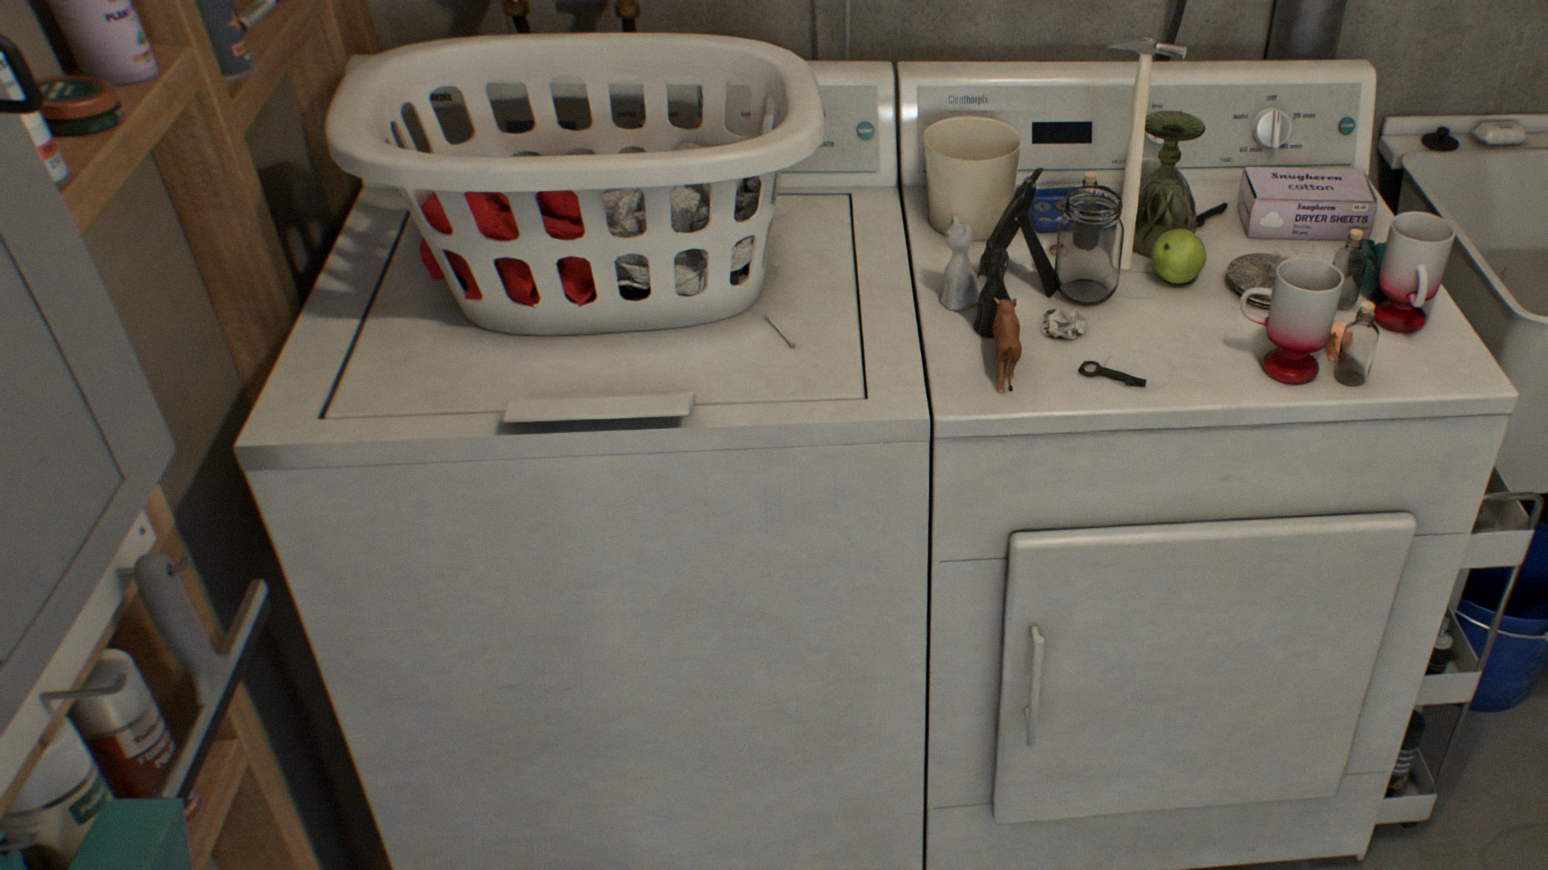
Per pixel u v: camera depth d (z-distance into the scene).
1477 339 1.684
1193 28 2.133
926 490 1.556
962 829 1.957
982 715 1.814
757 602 1.624
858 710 1.766
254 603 1.322
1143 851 2.054
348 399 1.459
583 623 1.603
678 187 1.590
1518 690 2.398
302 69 1.840
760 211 1.546
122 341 0.964
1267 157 1.975
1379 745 1.977
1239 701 1.826
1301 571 1.690
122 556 1.169
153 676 1.372
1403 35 2.193
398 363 1.513
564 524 1.510
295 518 1.454
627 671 1.662
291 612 1.766
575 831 1.826
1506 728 2.407
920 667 1.734
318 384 1.477
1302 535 1.651
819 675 1.716
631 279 1.567
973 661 1.748
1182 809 2.004
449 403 1.463
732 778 1.810
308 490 1.435
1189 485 1.616
